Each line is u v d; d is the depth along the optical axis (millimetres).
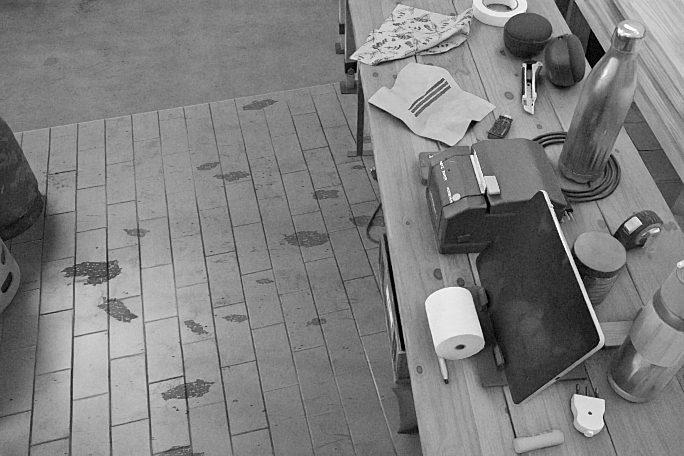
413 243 1074
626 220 1041
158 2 3009
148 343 1827
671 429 865
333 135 2403
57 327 1861
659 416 877
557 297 830
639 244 1049
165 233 2092
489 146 1041
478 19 1514
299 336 1842
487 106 1297
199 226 2112
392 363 1765
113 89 2582
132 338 1838
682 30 1290
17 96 2553
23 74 2647
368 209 2160
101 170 2282
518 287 908
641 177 1175
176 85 2599
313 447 1632
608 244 950
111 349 1814
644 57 1308
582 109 1062
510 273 931
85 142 2377
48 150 2349
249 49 2762
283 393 1727
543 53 1428
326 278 1975
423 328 967
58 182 2243
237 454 1620
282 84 2603
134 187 2227
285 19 2915
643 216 1026
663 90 1249
